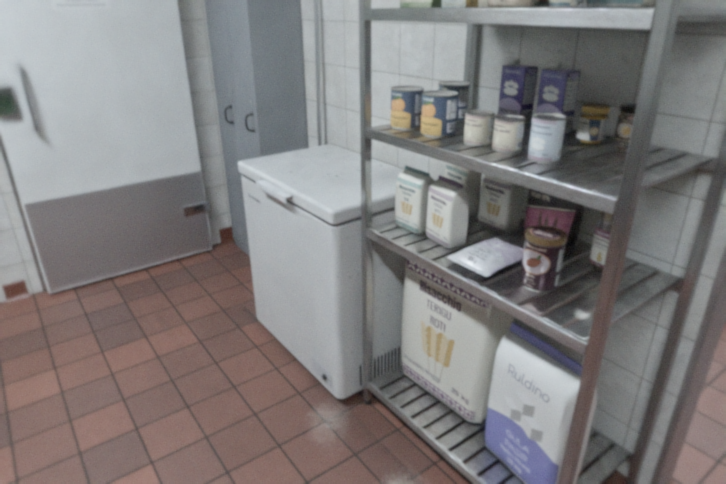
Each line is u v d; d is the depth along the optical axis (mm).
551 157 1222
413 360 1960
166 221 3126
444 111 1443
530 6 1188
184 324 2606
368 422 1983
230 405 2074
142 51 2741
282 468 1788
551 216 1511
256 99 2640
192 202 3185
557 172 1159
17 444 1892
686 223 1377
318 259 1867
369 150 1643
